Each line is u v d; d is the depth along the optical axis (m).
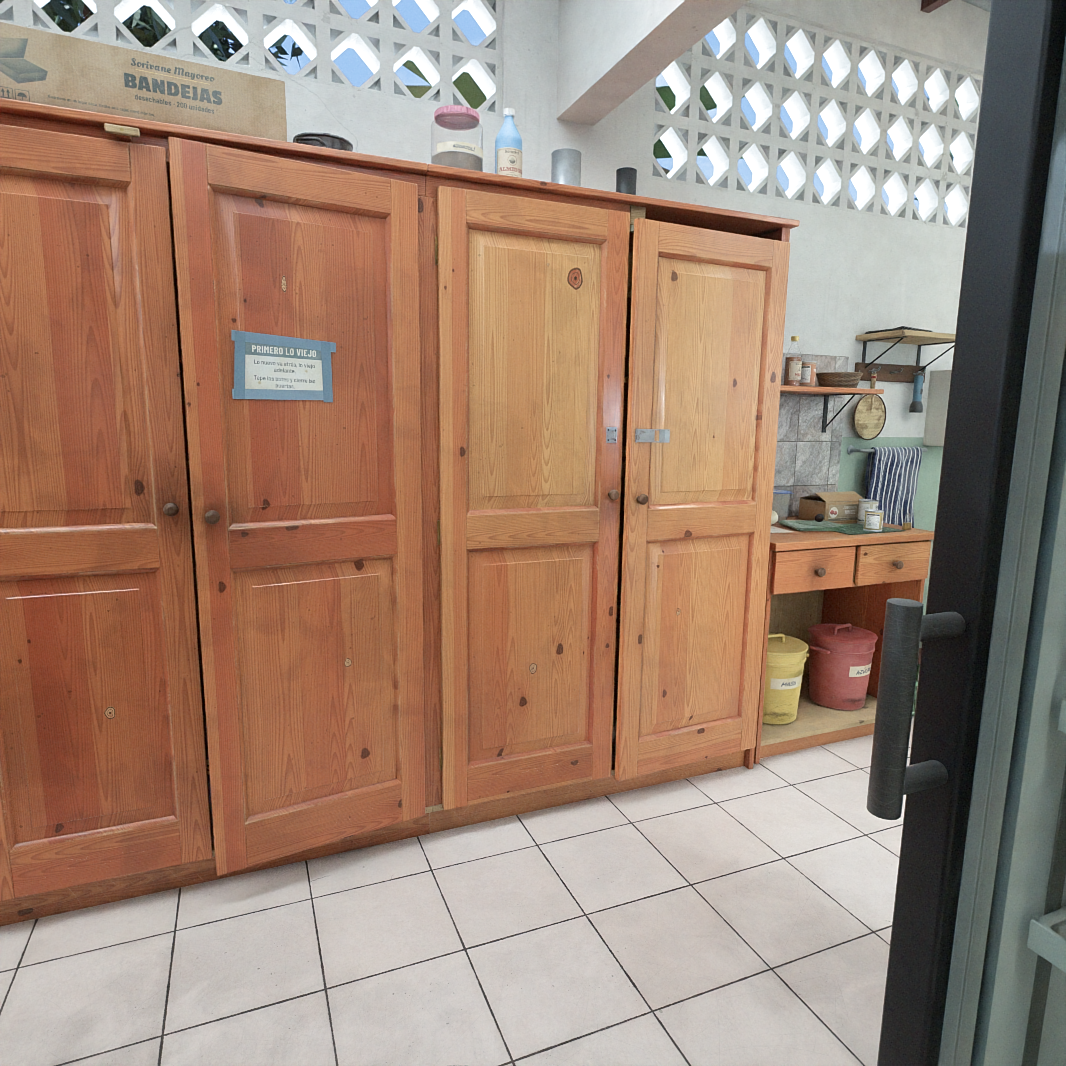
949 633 0.476
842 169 3.088
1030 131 0.427
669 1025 1.528
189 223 1.591
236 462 1.725
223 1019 1.526
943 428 3.394
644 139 2.685
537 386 2.062
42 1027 1.500
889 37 3.045
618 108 2.626
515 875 2.020
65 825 1.766
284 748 1.884
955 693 0.491
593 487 2.196
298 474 1.798
